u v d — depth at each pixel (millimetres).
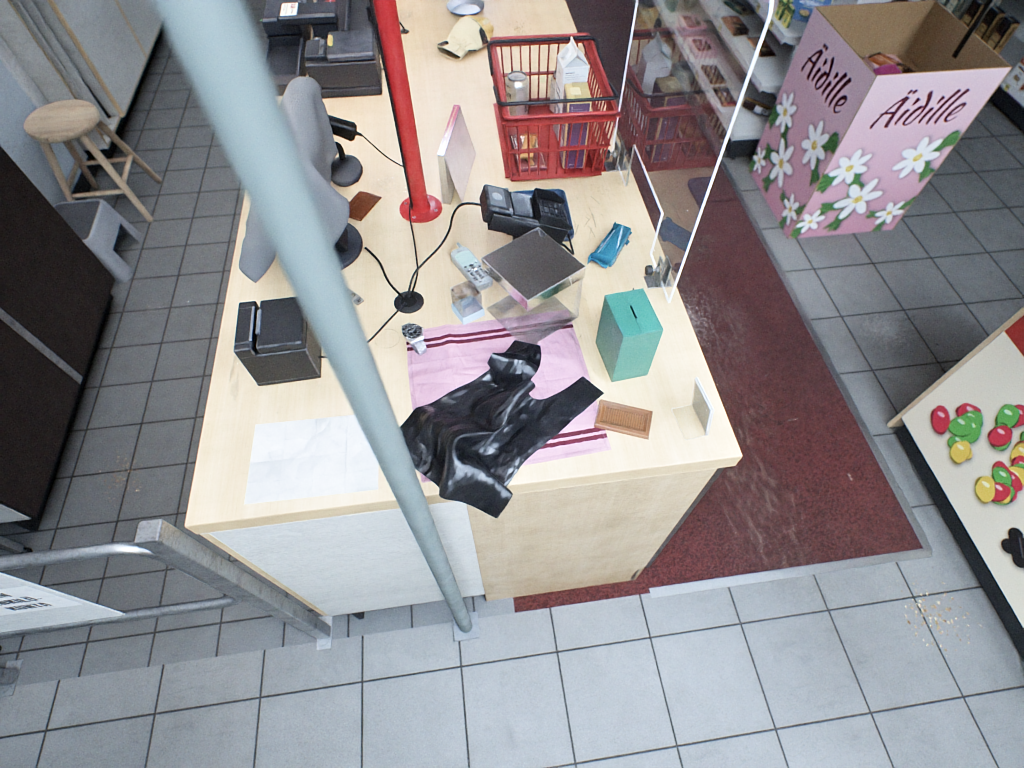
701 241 2707
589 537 1367
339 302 444
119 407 2157
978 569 1857
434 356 1170
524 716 1631
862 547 1917
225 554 1865
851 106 2199
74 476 2003
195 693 1647
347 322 465
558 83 1462
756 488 2026
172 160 2965
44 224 1996
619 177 1497
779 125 2684
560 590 1823
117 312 2407
